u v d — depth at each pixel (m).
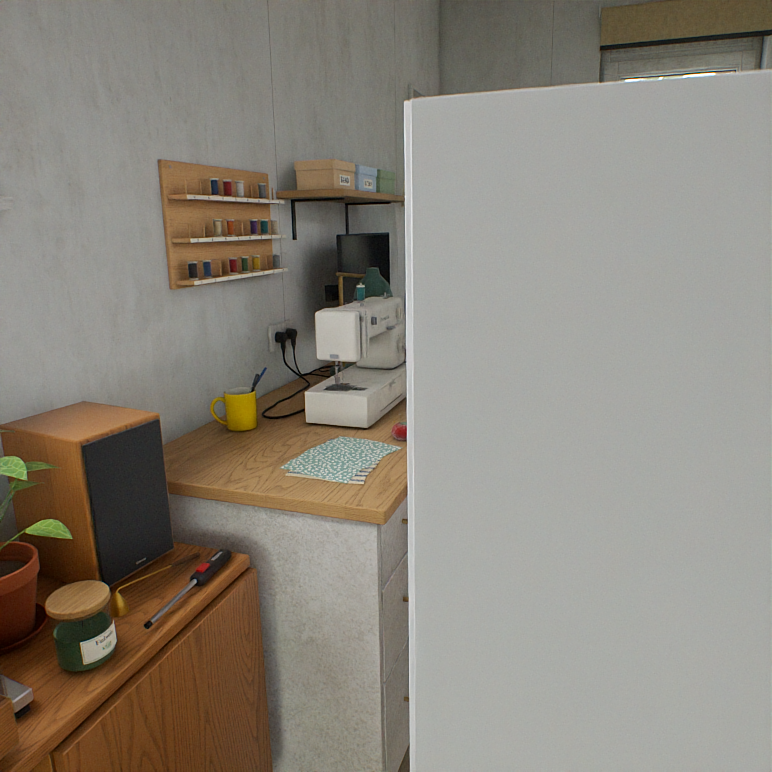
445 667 0.488
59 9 1.182
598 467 0.412
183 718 0.978
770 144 0.338
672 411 0.388
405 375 1.837
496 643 0.468
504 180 0.389
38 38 1.144
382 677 1.248
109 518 1.030
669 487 0.399
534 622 0.454
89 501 0.999
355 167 2.131
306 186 1.987
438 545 0.465
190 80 1.560
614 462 0.407
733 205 0.351
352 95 2.504
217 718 1.071
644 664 0.433
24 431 1.026
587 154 0.370
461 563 0.462
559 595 0.442
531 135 0.377
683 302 0.371
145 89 1.414
